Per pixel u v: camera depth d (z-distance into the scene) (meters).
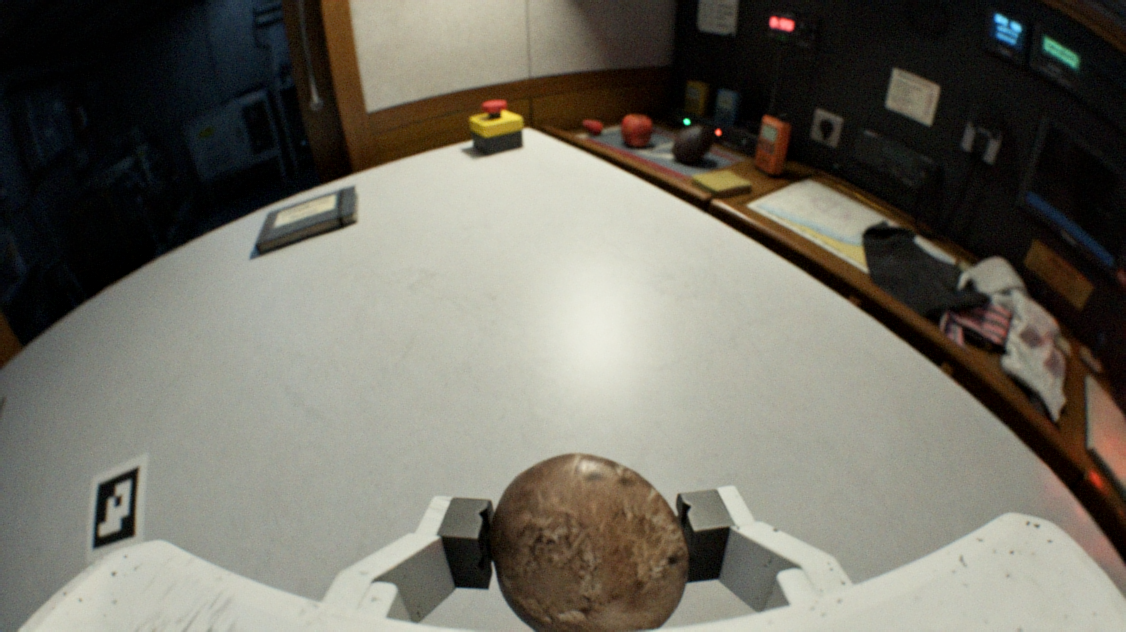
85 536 0.134
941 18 0.413
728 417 0.263
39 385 0.233
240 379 0.285
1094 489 0.155
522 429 0.261
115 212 1.464
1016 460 0.191
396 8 0.586
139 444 0.217
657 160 0.807
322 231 0.470
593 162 0.611
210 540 0.176
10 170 0.602
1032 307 0.365
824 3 0.603
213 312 0.354
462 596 0.178
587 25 0.823
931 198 0.604
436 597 0.076
